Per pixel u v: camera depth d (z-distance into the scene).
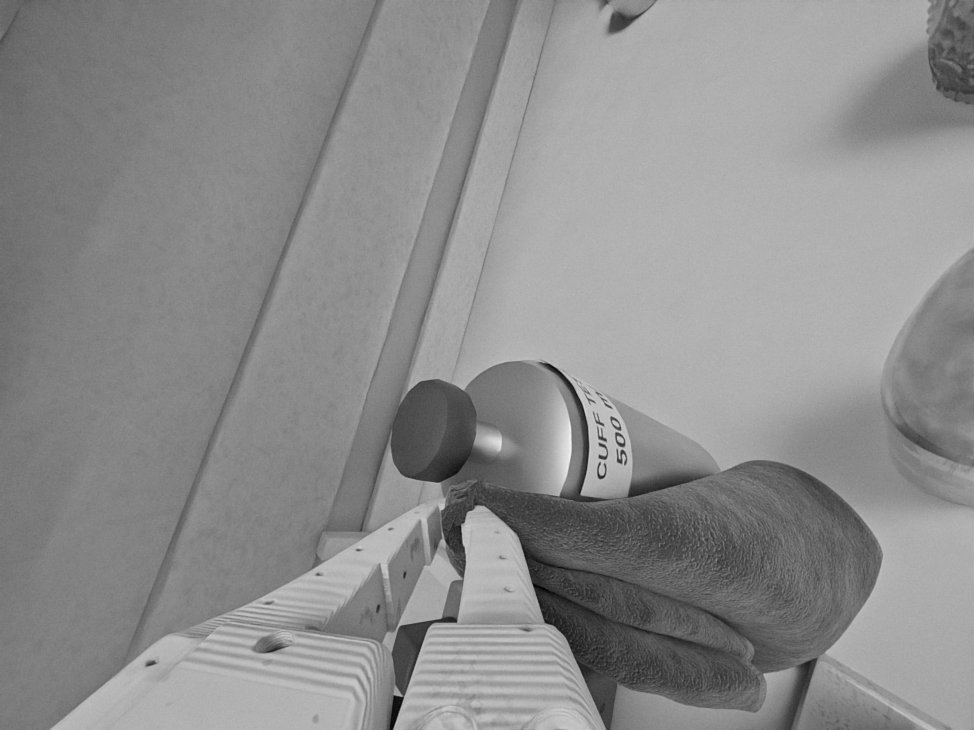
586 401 0.121
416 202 0.380
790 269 0.222
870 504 0.170
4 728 0.248
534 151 0.480
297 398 0.312
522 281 0.415
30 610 0.253
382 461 0.413
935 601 0.149
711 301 0.251
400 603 0.080
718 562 0.112
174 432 0.298
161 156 0.288
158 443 0.292
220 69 0.311
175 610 0.264
